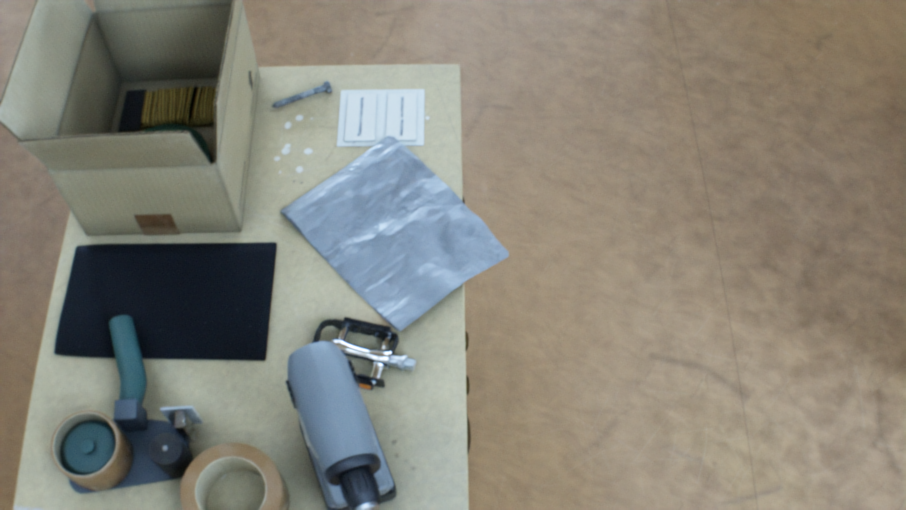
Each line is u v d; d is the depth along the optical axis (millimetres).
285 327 1088
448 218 1157
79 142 936
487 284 1972
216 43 1225
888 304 1953
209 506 971
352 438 781
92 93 1163
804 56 2339
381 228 1152
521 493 1734
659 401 1835
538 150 2159
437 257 1135
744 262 2007
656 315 1937
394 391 1047
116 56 1234
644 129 2197
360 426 791
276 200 1182
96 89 1179
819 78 2300
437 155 1222
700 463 1765
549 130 2191
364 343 1078
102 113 1203
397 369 1062
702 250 2022
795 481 1743
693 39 2359
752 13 2418
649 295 1962
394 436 1019
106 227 1133
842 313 1941
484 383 1853
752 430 1801
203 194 1076
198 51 1237
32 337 1888
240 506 973
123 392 998
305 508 974
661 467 1762
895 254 2021
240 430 1019
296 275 1125
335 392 800
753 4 2437
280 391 1045
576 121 2206
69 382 1044
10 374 1840
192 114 1224
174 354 1063
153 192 1068
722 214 2072
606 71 2293
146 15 1168
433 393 1047
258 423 1024
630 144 2173
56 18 1066
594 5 2417
